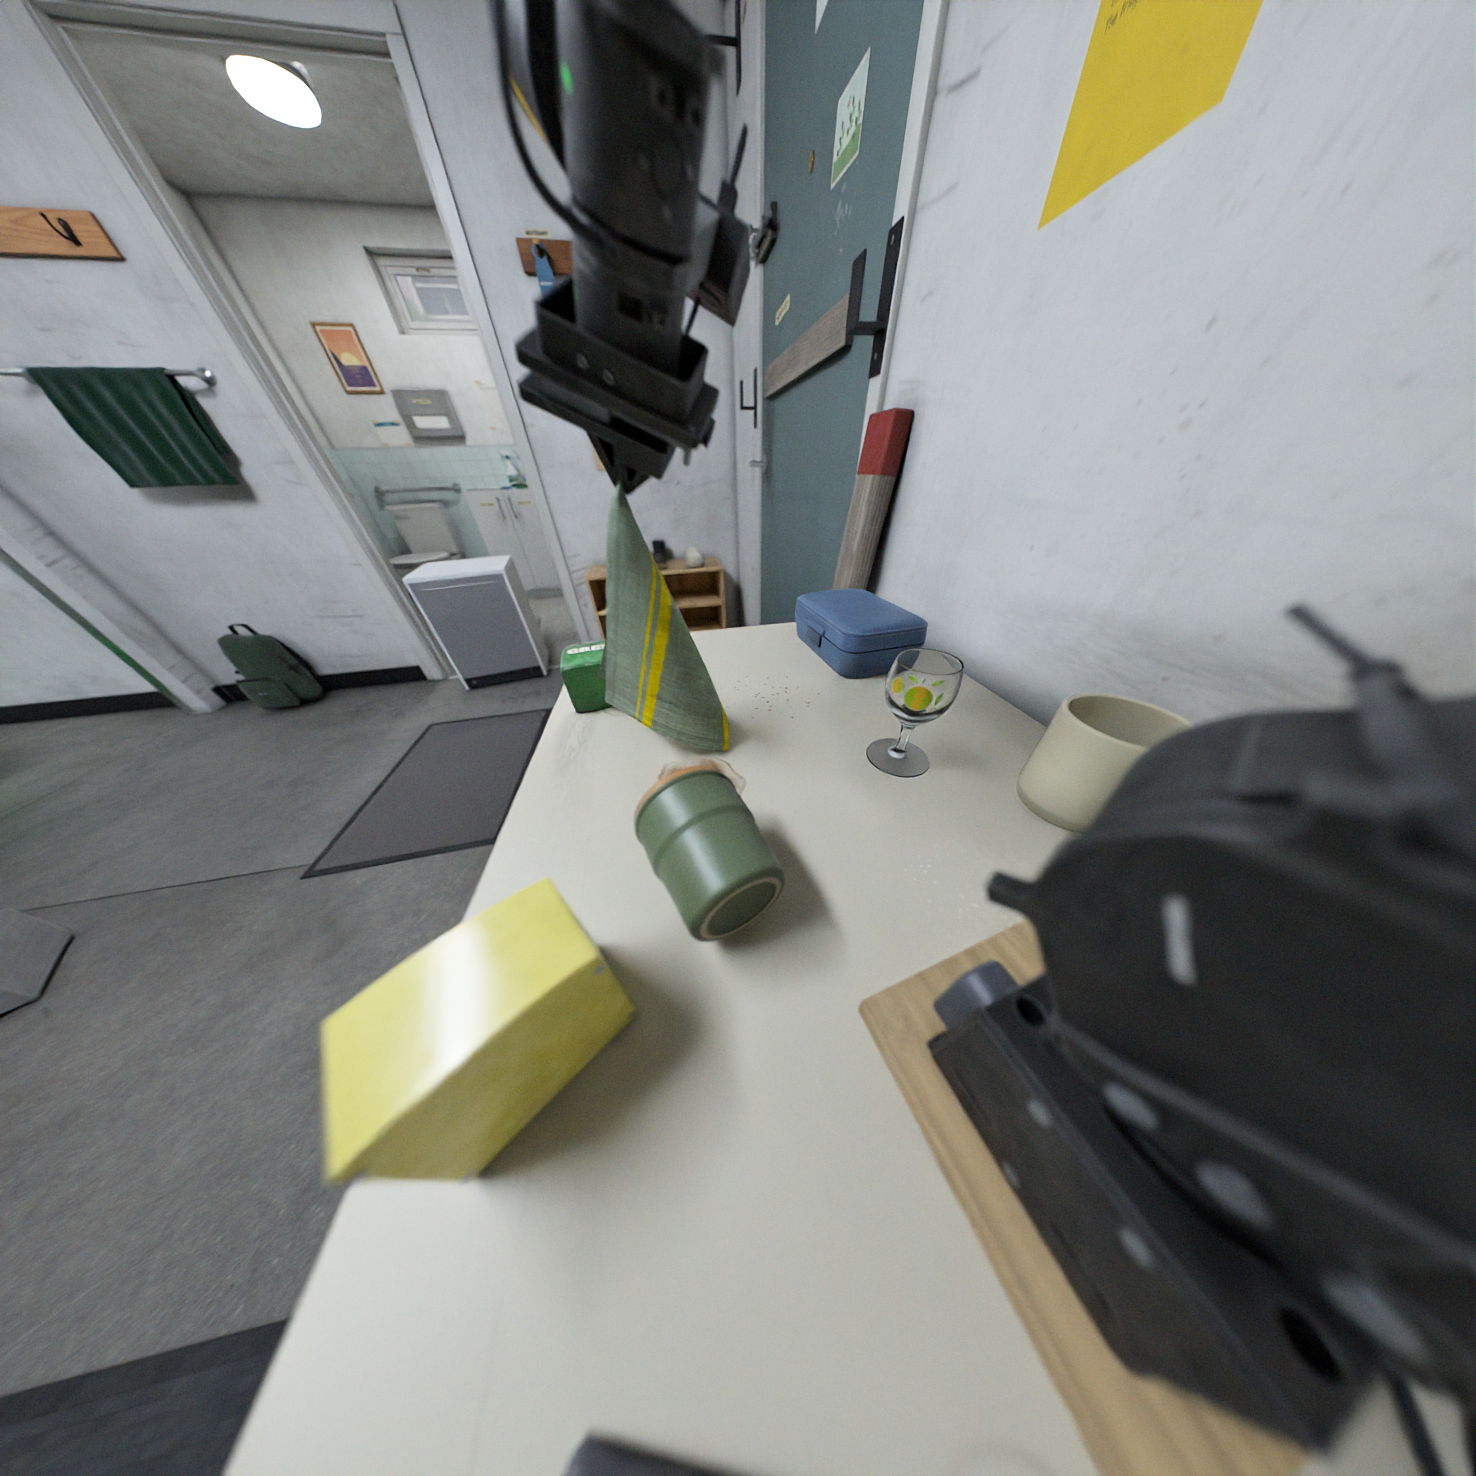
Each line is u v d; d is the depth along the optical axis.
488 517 3.137
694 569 1.844
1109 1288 0.110
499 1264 0.141
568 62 0.127
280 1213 0.606
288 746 1.684
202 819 1.329
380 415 2.867
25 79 0.998
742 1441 0.114
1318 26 0.208
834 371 0.783
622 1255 0.141
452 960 0.146
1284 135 0.223
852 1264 0.138
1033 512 0.405
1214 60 0.244
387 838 1.228
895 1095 0.175
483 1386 0.122
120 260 1.186
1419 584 0.202
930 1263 0.138
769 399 1.215
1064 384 0.358
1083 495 0.355
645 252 0.179
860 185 0.616
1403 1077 0.058
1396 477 0.204
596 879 0.273
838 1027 0.197
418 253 2.492
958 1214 0.147
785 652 0.597
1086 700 0.293
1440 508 0.194
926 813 0.315
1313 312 0.222
